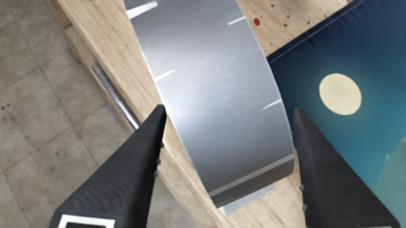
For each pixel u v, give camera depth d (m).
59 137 1.170
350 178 0.112
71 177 1.115
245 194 0.164
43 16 1.385
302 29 0.372
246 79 0.127
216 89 0.127
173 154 0.309
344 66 0.351
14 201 1.070
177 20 0.130
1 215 1.047
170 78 0.126
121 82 0.337
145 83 0.337
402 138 0.320
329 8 0.388
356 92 0.339
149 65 0.127
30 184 1.097
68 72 1.276
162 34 0.129
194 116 0.127
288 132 0.137
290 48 0.357
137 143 0.132
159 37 0.129
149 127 0.140
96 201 0.107
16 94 1.231
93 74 1.048
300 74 0.344
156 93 0.333
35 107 1.212
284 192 0.298
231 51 0.126
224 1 0.130
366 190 0.107
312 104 0.331
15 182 1.096
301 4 0.388
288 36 0.367
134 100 0.329
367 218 0.097
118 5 0.376
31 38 1.337
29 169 1.118
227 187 0.147
